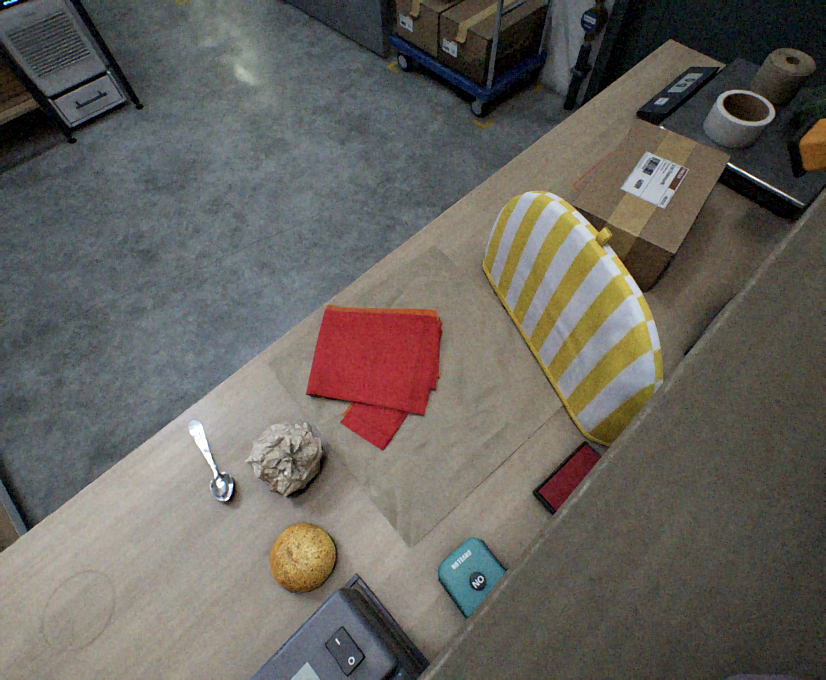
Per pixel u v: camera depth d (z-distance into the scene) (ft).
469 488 1.975
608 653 0.512
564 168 2.871
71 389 5.371
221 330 5.718
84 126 7.532
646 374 1.594
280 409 2.153
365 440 2.076
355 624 1.395
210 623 1.757
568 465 1.977
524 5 6.856
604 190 2.336
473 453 2.044
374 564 1.846
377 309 2.366
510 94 7.810
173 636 1.739
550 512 1.920
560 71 7.537
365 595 1.795
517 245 2.035
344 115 7.596
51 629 1.753
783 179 2.596
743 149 2.712
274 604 1.784
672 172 2.386
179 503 1.962
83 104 7.164
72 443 5.072
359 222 6.515
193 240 6.392
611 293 1.596
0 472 4.933
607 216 2.255
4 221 6.590
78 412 5.239
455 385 2.197
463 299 2.422
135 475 2.018
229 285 6.033
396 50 8.431
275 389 2.200
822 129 1.889
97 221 6.572
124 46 8.574
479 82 7.041
